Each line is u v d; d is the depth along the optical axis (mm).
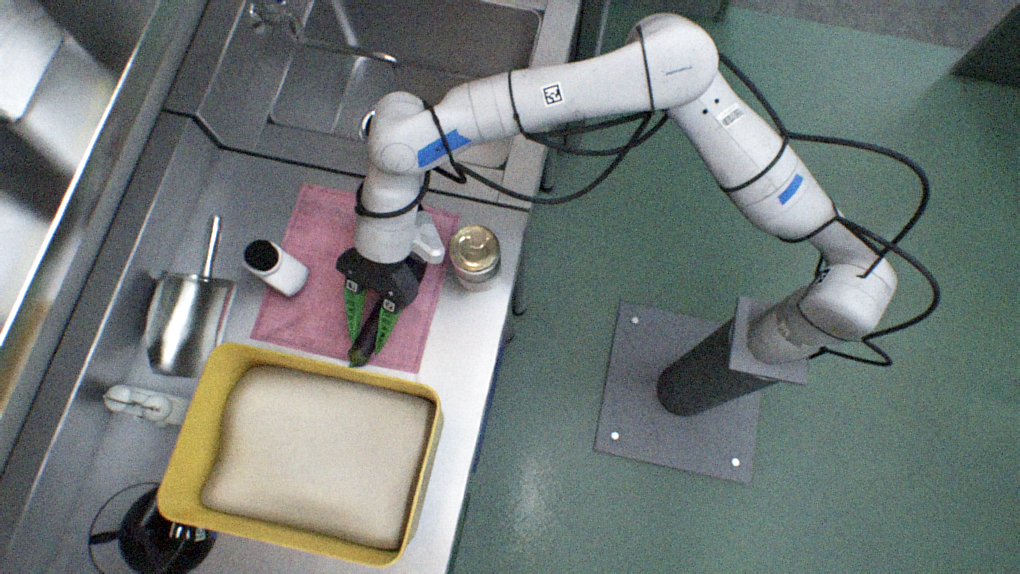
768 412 1784
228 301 979
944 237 1944
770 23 2160
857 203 1973
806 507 1713
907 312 1874
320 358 1005
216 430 901
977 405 1799
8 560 830
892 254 1926
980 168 2014
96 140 556
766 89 2085
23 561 856
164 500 808
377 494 885
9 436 858
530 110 699
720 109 758
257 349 856
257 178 1092
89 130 556
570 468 1733
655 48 661
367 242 812
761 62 2115
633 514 1702
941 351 1842
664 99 687
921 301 1885
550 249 1914
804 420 1780
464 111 701
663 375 1729
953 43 2148
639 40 666
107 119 563
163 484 805
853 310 827
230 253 1052
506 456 1740
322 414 927
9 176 542
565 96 689
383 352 1008
